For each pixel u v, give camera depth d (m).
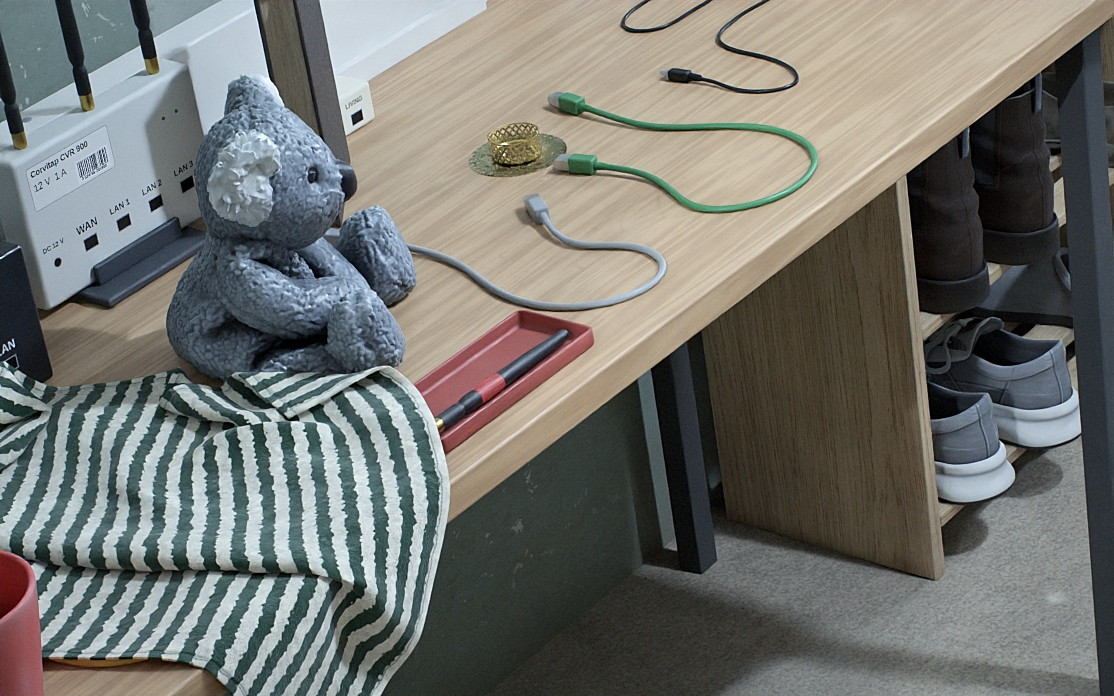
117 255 2.385
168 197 2.422
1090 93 2.690
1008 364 3.359
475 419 2.111
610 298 2.248
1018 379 3.267
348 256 2.284
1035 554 3.245
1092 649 3.084
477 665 3.144
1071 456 3.401
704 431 3.373
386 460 2.088
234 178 2.130
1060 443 3.281
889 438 3.173
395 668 2.037
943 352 3.326
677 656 3.175
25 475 2.150
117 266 2.387
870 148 2.415
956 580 3.223
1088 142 2.707
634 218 2.367
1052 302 3.499
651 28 2.673
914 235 3.089
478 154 2.505
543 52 2.669
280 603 1.960
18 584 1.875
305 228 2.189
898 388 3.132
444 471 2.068
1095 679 3.040
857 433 3.198
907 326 3.084
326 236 2.389
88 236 2.365
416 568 2.031
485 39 2.712
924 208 3.070
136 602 1.986
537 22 2.729
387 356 2.181
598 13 2.727
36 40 2.514
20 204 2.307
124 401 2.222
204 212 2.193
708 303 2.254
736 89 2.540
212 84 2.536
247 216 2.156
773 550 3.322
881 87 2.510
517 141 2.511
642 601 3.272
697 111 2.520
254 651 1.938
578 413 2.159
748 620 3.214
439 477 2.064
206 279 2.204
